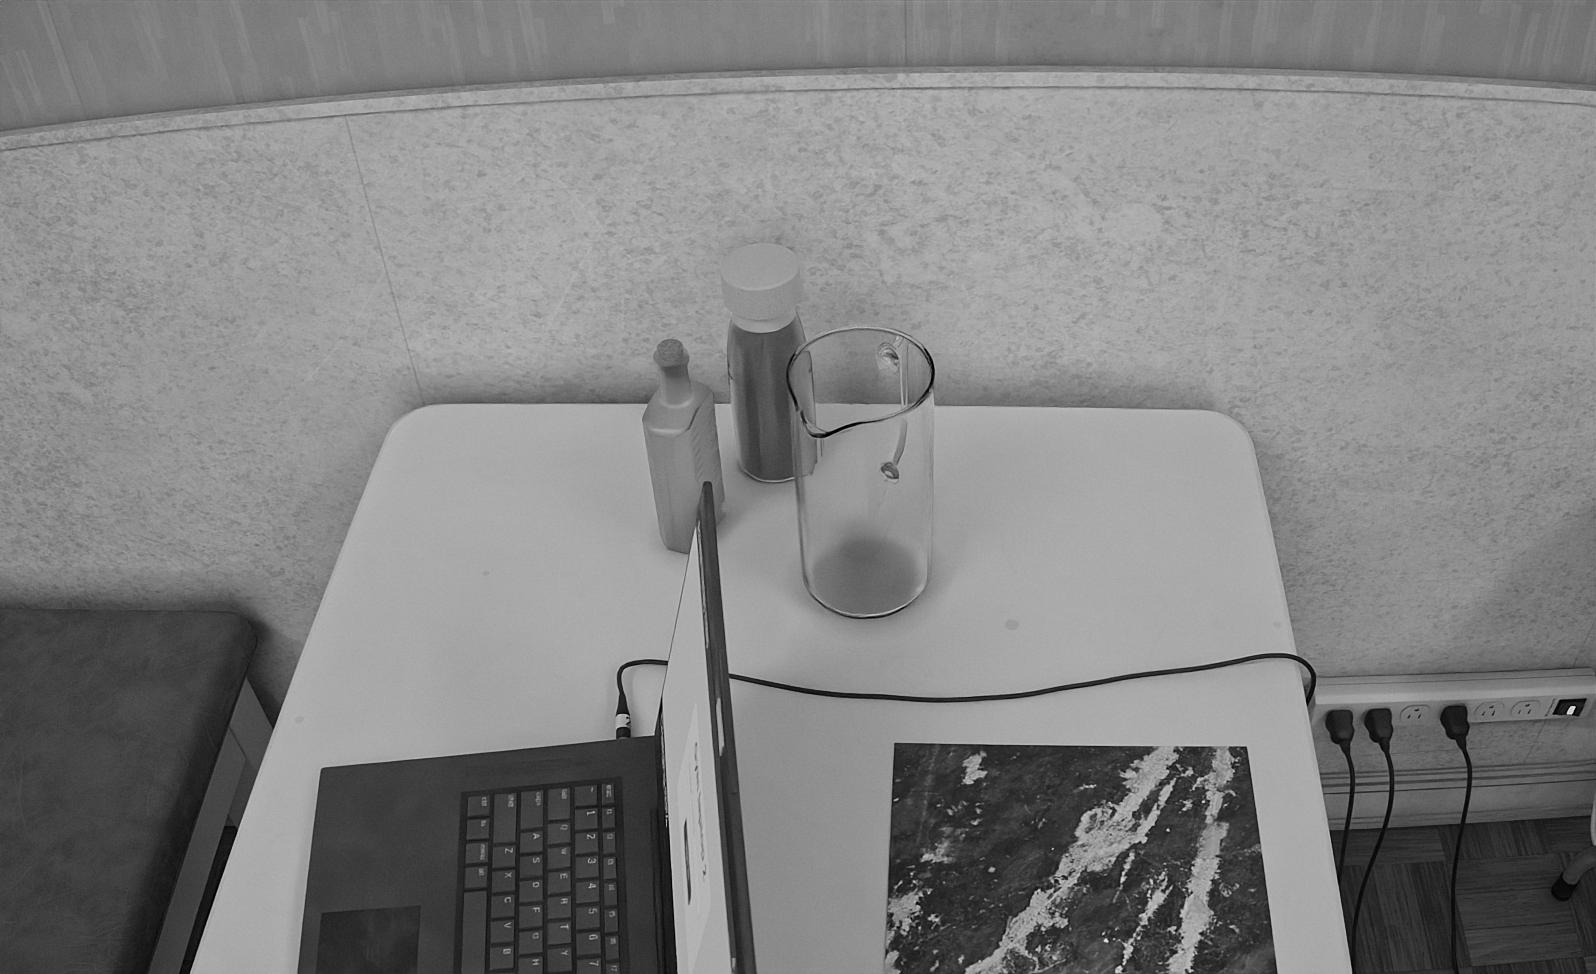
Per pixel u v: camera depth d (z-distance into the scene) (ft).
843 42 3.545
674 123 3.695
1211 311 4.047
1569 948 5.300
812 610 3.636
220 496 4.708
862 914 3.023
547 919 2.987
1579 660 5.072
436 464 4.094
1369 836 5.769
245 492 4.691
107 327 4.208
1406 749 5.471
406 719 3.449
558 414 4.219
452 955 2.933
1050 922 2.979
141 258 4.024
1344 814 5.753
